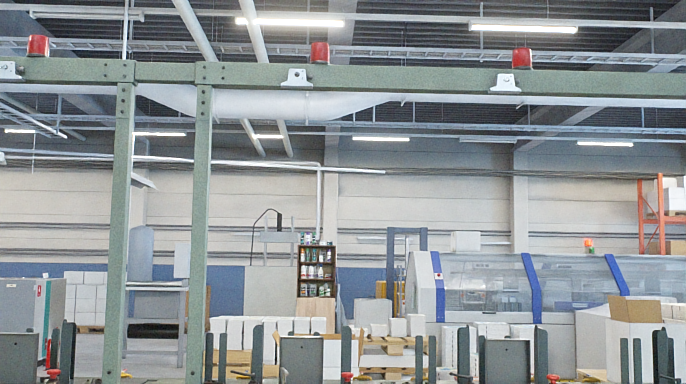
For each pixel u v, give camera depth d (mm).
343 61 9867
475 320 7543
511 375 2173
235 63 2149
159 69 2143
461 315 7544
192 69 2147
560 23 7803
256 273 12451
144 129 14571
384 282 12214
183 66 2147
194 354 2052
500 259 8104
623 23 7877
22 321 8313
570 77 2183
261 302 12397
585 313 7205
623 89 2185
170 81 2150
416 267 7810
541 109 15109
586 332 7169
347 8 7835
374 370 6329
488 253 8053
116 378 2038
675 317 4213
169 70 2144
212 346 2115
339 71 2158
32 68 2125
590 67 12316
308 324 6690
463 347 2209
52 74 2125
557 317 7579
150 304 8927
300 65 2156
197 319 2064
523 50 2184
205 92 2136
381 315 8225
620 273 7847
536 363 2226
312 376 2151
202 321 2066
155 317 8911
